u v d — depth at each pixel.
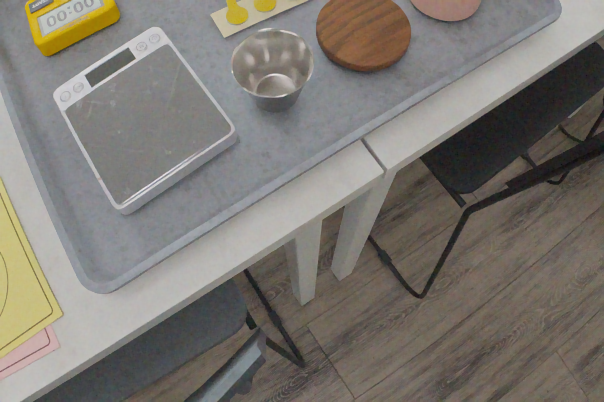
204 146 0.353
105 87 0.371
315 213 0.361
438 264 0.853
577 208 1.135
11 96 0.371
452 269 1.092
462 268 1.092
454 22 0.415
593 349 1.025
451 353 1.033
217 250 0.353
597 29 0.418
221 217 0.334
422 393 1.007
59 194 0.355
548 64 0.403
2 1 0.425
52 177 0.360
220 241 0.355
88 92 0.372
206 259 0.351
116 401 0.585
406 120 0.385
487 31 0.412
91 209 0.362
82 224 0.355
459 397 1.002
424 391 1.008
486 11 0.419
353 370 1.025
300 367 0.954
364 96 0.390
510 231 1.119
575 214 1.130
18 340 0.328
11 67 0.399
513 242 1.110
